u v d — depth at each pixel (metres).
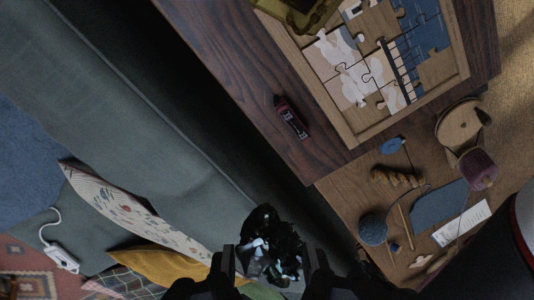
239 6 0.510
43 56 0.459
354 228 1.116
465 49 0.664
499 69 0.722
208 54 0.546
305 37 0.564
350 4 0.538
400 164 0.974
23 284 2.123
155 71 0.671
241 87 0.599
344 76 0.623
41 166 1.078
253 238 0.276
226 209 0.753
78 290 2.296
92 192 1.020
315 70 0.601
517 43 1.888
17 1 0.407
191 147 0.655
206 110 0.923
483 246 0.219
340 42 0.578
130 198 0.914
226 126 1.057
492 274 0.205
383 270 1.369
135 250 1.326
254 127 1.166
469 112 0.845
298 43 0.568
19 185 1.095
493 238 0.212
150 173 0.641
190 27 0.511
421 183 1.010
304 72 0.597
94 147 0.585
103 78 0.515
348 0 0.533
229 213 0.760
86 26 0.490
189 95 0.836
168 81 0.722
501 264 0.200
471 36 0.647
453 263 0.250
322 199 1.675
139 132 0.583
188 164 0.660
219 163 0.725
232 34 0.535
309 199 1.432
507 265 0.195
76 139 0.580
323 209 1.541
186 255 1.200
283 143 0.701
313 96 0.635
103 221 1.294
